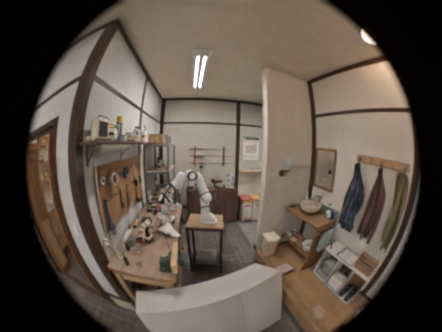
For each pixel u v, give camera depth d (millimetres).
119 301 737
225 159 3739
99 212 847
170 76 2045
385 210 656
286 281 1309
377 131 790
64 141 507
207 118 3511
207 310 624
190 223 1806
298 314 743
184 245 2539
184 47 1249
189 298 719
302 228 2151
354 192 1080
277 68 1685
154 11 495
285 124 1880
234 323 641
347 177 1330
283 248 2046
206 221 1849
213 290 838
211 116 3522
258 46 1212
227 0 491
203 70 1856
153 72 1782
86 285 709
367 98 819
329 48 792
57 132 467
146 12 470
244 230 3206
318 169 1880
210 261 1876
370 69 572
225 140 3672
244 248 2528
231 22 816
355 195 1066
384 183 725
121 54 812
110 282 696
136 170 1828
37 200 477
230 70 1939
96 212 799
